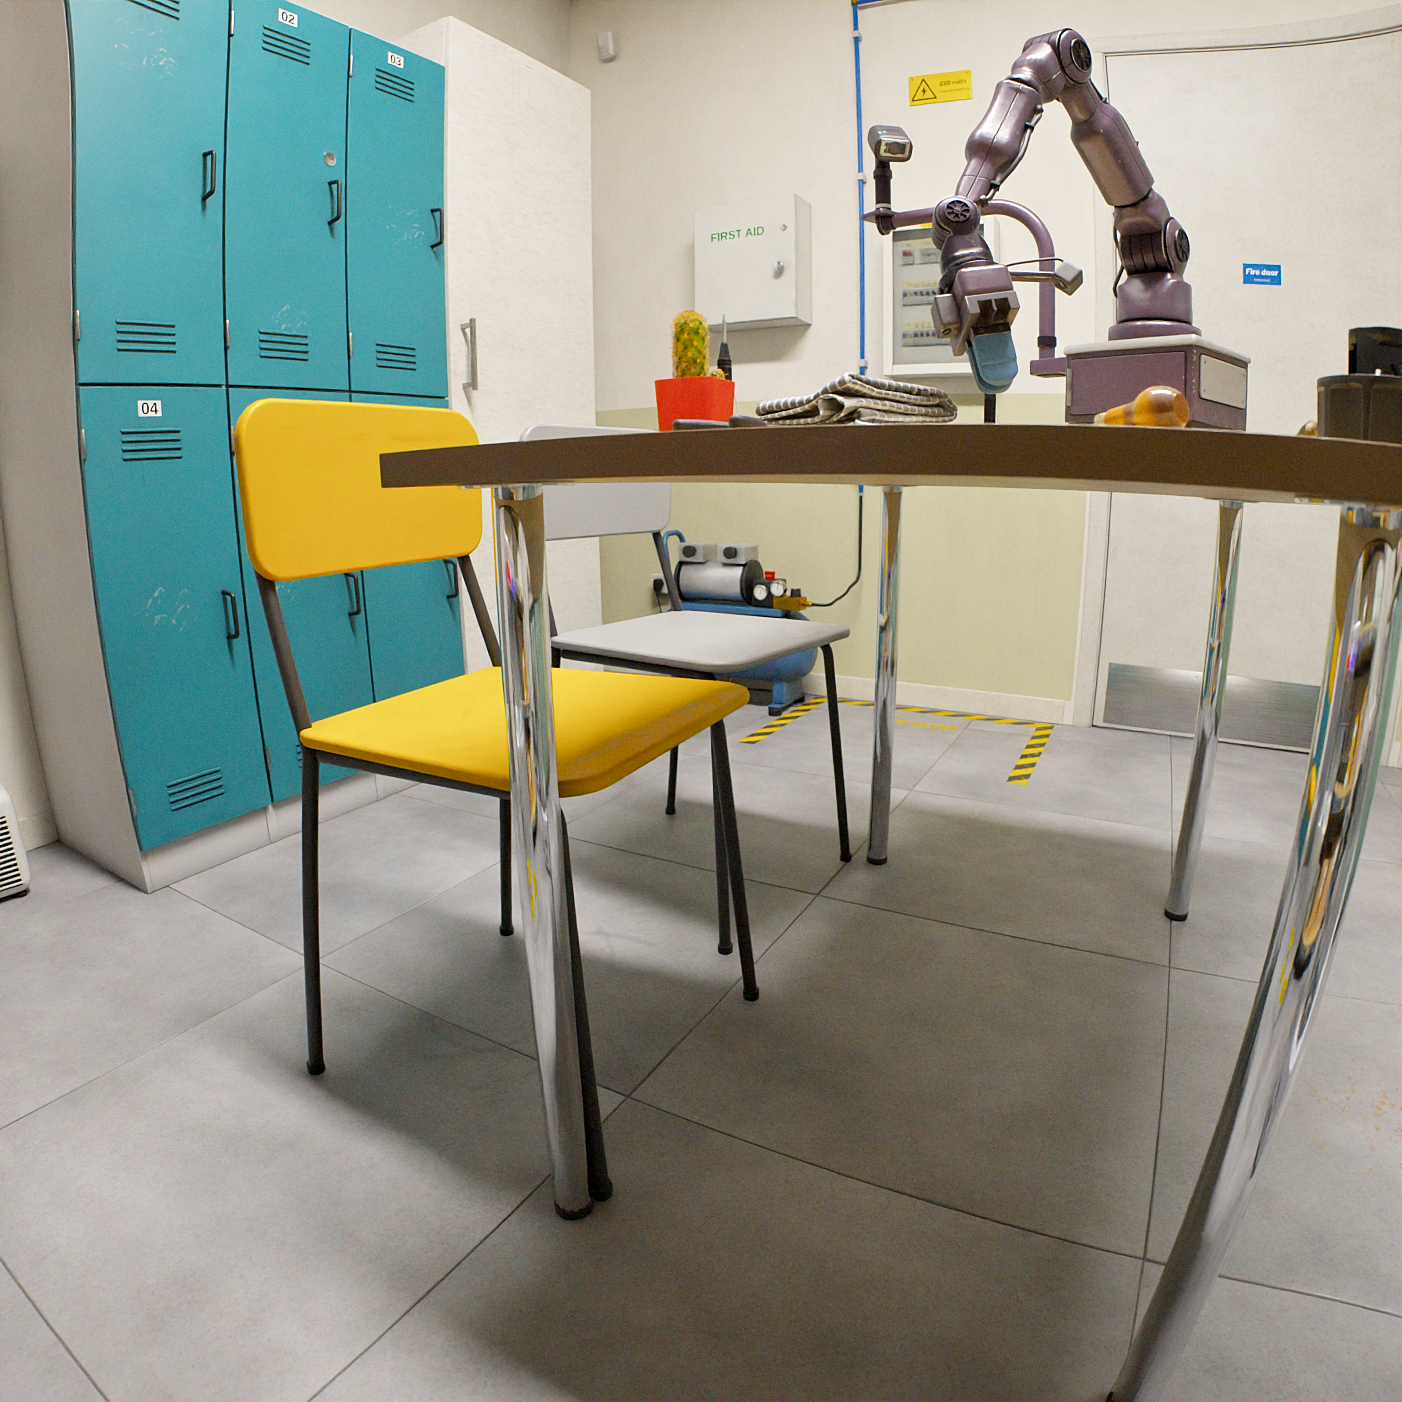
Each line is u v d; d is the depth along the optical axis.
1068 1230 0.747
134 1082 0.942
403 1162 0.858
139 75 1.145
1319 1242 0.672
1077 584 2.416
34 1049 0.977
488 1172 0.851
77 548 1.300
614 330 2.964
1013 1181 0.821
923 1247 0.746
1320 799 0.396
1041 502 2.410
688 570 2.741
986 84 2.147
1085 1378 0.582
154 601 1.393
